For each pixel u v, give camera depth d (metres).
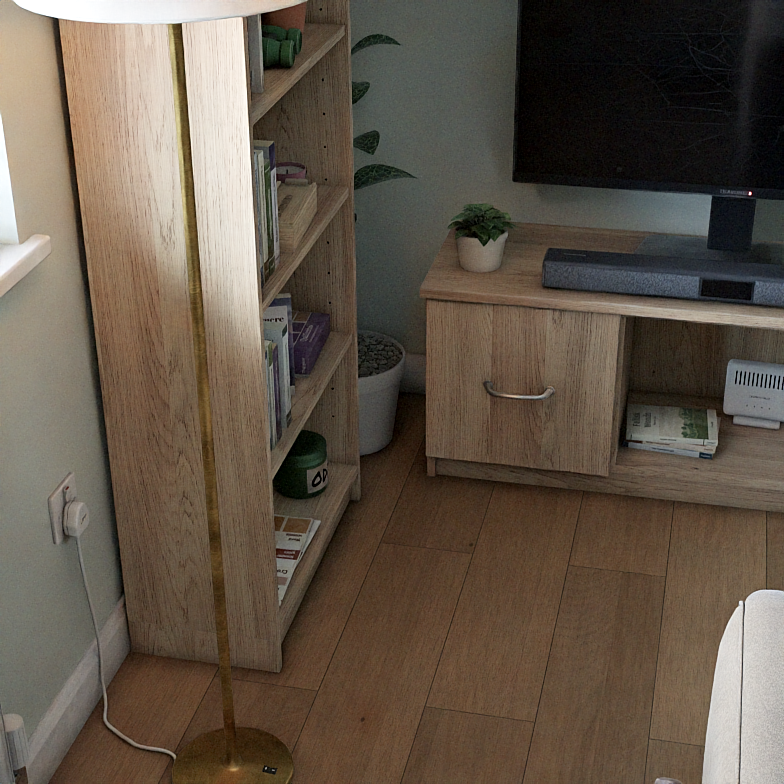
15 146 2.060
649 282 2.857
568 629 2.689
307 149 2.744
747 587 2.799
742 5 2.779
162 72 2.109
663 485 3.066
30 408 2.188
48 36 2.127
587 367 2.943
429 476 3.173
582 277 2.884
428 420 3.085
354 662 2.610
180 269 2.253
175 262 2.250
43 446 2.245
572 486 3.117
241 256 2.219
